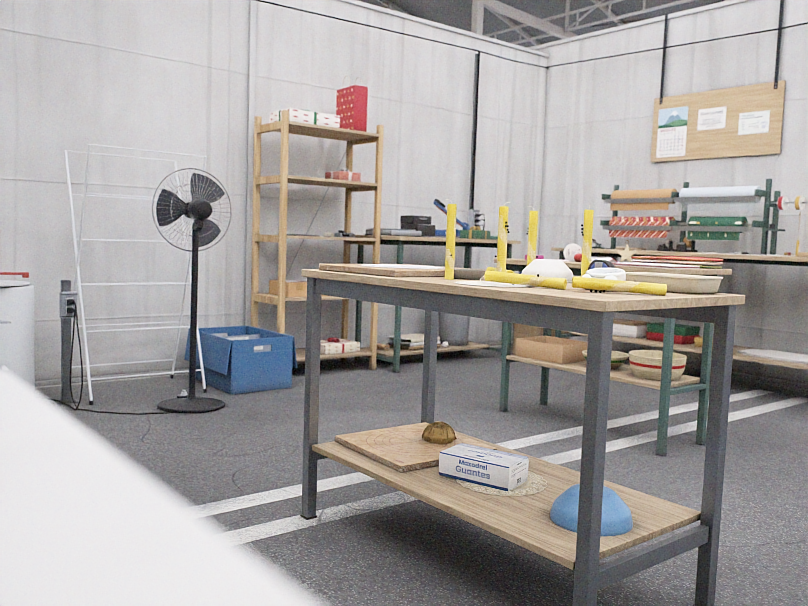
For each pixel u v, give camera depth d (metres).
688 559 2.121
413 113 5.590
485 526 1.708
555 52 6.424
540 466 2.153
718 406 1.758
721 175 5.289
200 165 4.582
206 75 4.555
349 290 2.114
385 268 2.063
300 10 4.822
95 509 0.221
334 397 4.090
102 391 4.035
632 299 1.471
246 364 4.112
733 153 5.202
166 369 4.566
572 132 6.307
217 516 2.317
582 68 6.207
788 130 4.924
